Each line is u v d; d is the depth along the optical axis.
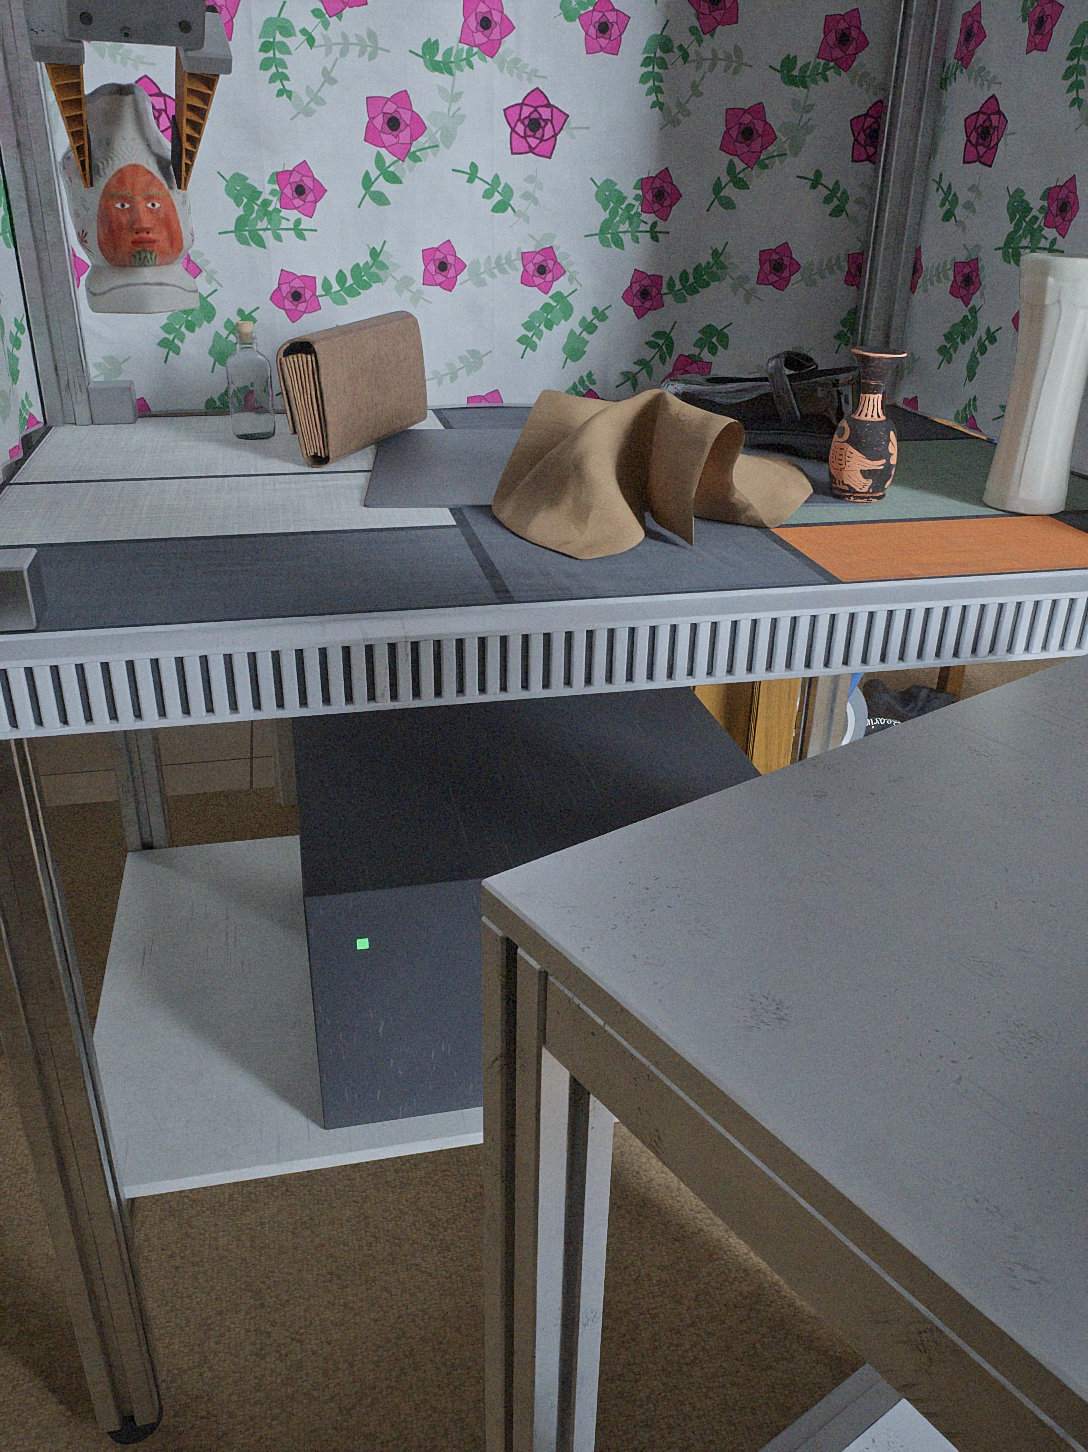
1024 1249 0.281
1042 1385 0.257
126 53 1.008
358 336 0.957
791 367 1.028
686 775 0.988
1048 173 0.997
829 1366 0.987
